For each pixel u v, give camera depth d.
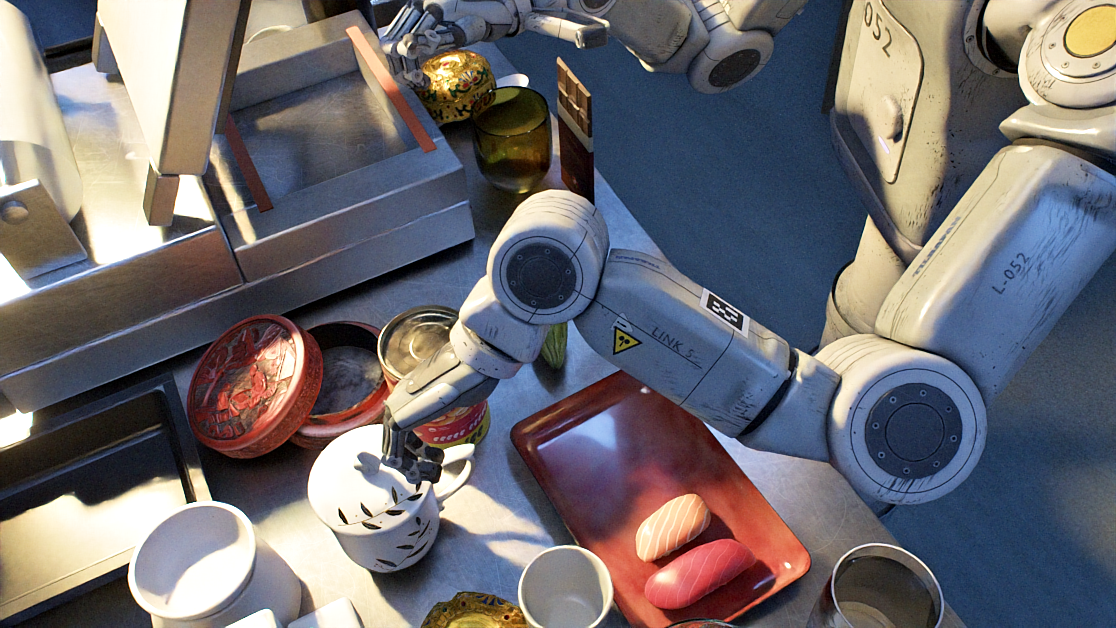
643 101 2.366
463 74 0.994
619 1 0.722
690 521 0.698
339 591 0.706
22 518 0.753
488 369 0.514
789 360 0.501
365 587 0.707
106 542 0.737
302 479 0.767
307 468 0.773
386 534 0.639
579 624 0.677
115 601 0.709
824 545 0.712
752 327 0.510
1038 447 1.712
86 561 0.727
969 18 0.546
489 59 1.104
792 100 2.343
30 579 0.720
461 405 0.528
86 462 0.782
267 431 0.740
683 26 0.792
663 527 0.696
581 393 0.784
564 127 0.903
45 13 1.195
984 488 1.666
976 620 1.523
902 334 0.501
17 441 0.751
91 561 0.727
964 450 0.486
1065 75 0.483
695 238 2.068
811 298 1.949
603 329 0.489
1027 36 0.518
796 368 0.495
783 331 1.899
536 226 0.468
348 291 0.890
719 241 2.059
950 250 0.501
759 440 0.492
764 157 2.219
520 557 0.716
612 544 0.718
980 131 0.623
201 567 0.642
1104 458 1.693
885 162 0.701
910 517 1.638
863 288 0.852
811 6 2.584
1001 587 1.554
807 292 1.959
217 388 0.783
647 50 0.782
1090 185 0.475
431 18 0.621
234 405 0.766
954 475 0.487
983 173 0.527
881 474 0.485
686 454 0.763
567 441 0.776
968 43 0.560
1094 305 1.906
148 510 0.752
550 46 2.525
